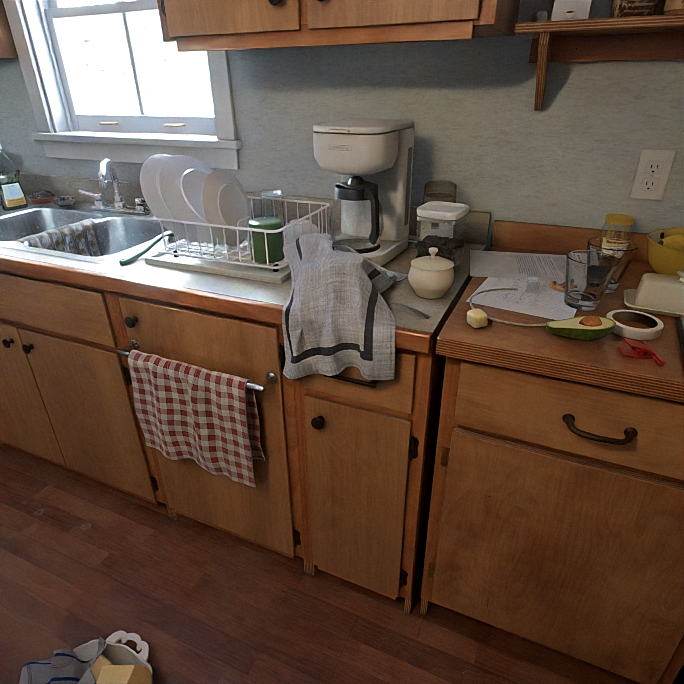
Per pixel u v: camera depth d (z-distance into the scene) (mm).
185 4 1132
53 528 1661
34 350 1532
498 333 913
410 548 1227
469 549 1139
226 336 1154
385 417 1061
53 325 1429
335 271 973
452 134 1325
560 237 1307
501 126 1268
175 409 1259
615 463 894
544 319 963
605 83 1141
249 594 1438
